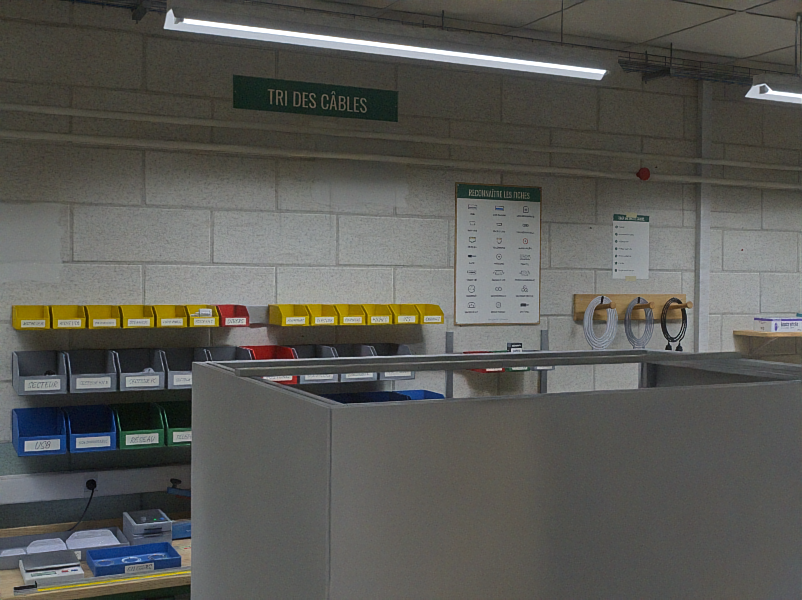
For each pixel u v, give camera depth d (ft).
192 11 9.153
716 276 15.899
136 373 11.106
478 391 14.013
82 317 11.218
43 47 11.371
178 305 11.906
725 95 15.903
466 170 13.853
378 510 5.434
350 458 5.353
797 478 6.836
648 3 12.327
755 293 16.277
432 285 13.649
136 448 11.128
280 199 12.659
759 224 16.277
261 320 12.531
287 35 9.696
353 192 13.094
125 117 11.607
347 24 9.867
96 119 11.645
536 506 5.891
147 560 10.324
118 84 11.747
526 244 14.277
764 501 6.704
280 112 12.614
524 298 14.284
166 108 12.001
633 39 14.203
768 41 14.245
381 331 13.325
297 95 12.707
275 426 6.085
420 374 13.602
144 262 11.939
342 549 5.345
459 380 13.873
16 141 11.278
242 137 12.420
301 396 5.790
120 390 11.037
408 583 5.526
